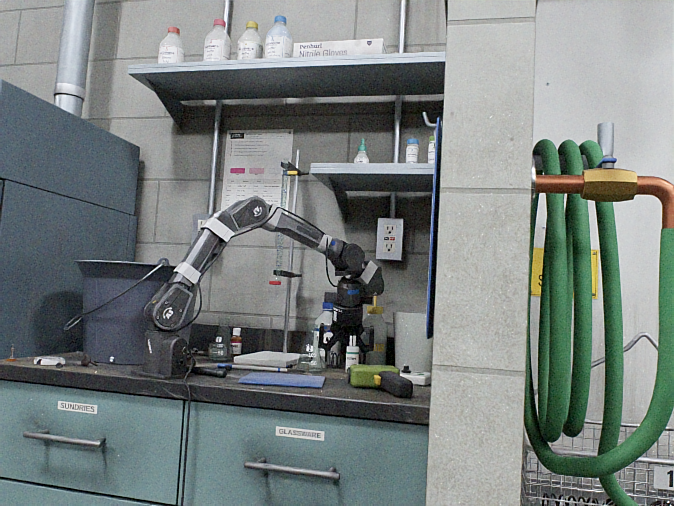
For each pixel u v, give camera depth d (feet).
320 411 3.304
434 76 4.886
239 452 3.425
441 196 2.151
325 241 4.412
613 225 2.616
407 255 5.321
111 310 4.171
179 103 5.895
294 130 5.682
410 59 4.639
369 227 5.424
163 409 3.558
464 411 2.060
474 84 2.161
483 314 2.077
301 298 5.506
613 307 2.571
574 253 2.566
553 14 5.218
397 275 5.324
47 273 4.694
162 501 3.504
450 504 2.040
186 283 3.831
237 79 5.211
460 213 2.128
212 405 3.490
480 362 2.063
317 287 5.481
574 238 2.579
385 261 5.361
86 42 5.728
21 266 4.416
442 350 2.097
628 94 5.010
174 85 5.446
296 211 5.599
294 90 5.407
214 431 3.472
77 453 3.661
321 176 4.833
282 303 5.543
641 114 4.971
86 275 4.285
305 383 3.644
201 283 5.748
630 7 5.074
